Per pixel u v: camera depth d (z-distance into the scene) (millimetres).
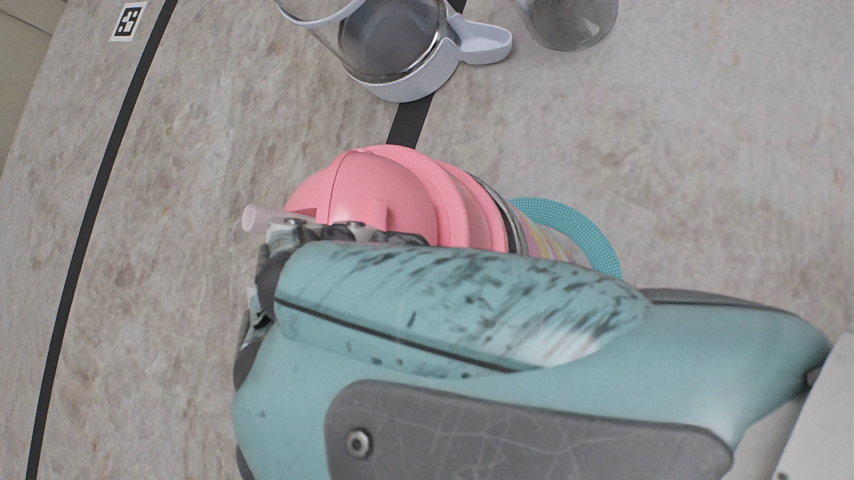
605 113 318
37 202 546
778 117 277
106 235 479
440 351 56
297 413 63
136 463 415
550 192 323
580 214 311
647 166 303
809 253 259
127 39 529
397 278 61
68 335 480
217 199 427
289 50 427
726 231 279
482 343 55
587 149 319
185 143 455
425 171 169
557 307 54
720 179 285
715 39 299
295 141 406
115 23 548
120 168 488
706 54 300
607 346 50
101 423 440
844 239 252
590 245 306
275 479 69
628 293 54
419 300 58
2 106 808
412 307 58
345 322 62
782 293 261
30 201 554
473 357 55
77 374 465
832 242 254
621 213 304
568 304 53
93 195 499
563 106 329
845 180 256
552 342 52
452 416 53
